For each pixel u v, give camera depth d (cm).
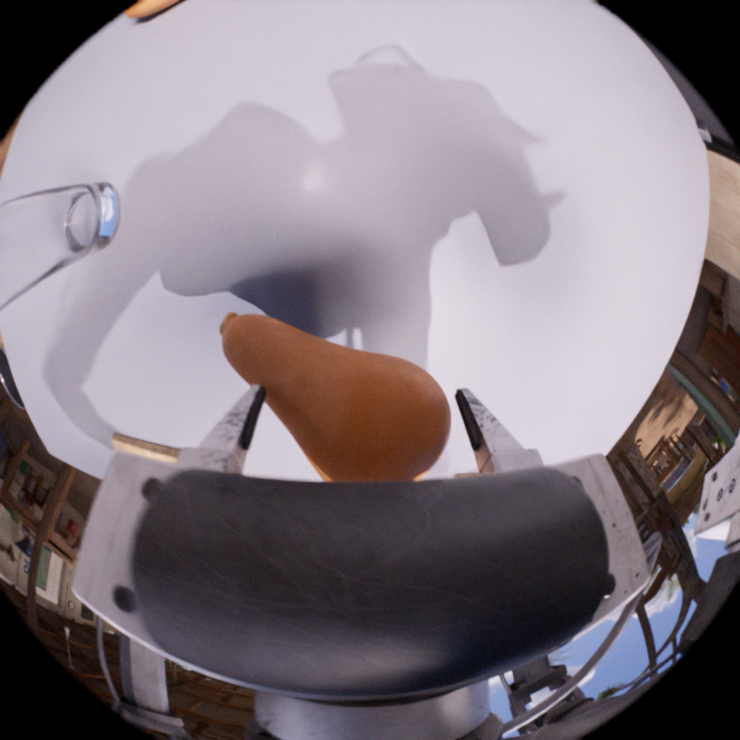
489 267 19.1
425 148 13.8
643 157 12.1
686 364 107.5
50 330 14.1
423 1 5.3
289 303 18.6
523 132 13.0
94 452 23.7
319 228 16.1
